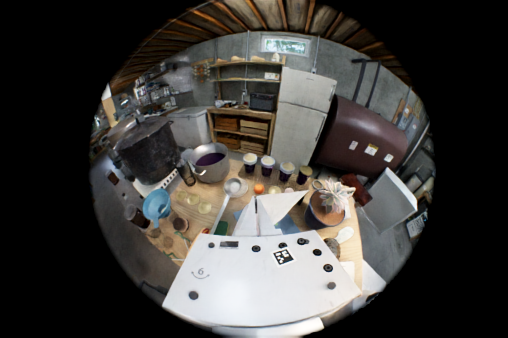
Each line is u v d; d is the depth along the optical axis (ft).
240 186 1.737
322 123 3.576
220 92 5.716
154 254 2.154
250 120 5.604
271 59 3.994
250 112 4.943
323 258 0.198
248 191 1.773
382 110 3.542
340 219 1.050
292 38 3.157
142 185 1.276
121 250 1.449
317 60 3.433
